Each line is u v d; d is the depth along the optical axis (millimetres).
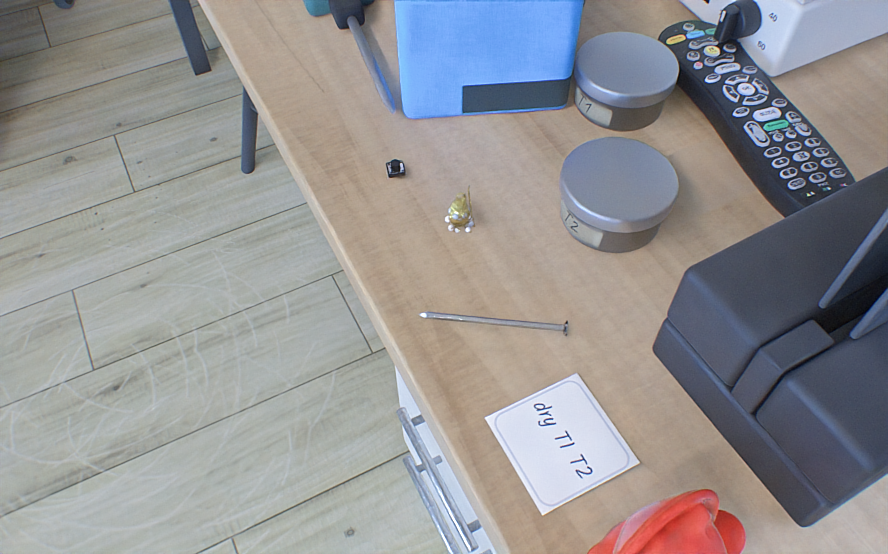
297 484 1153
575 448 392
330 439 1197
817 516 348
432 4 468
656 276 461
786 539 366
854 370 325
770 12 533
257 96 564
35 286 1380
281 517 1123
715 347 363
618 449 392
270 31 611
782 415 337
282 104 558
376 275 463
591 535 367
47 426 1214
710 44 555
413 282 459
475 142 532
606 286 457
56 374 1271
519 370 422
